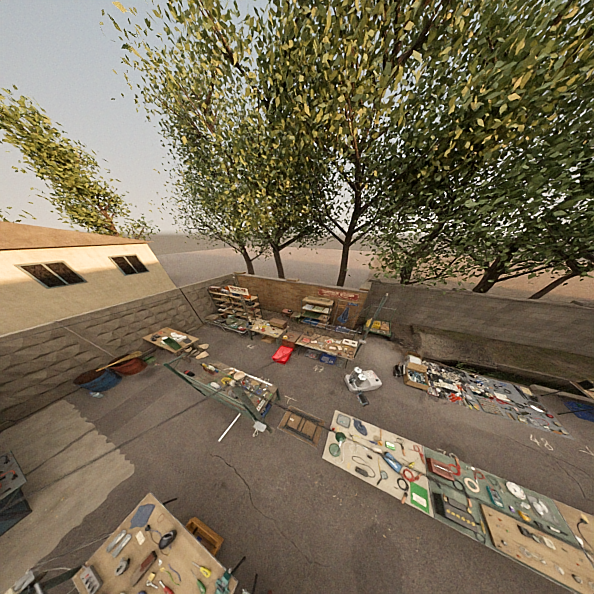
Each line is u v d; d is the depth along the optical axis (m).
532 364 3.925
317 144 4.035
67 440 2.533
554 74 2.116
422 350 4.379
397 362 4.111
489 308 4.328
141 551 1.348
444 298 4.608
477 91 2.544
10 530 1.775
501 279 5.515
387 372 3.815
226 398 2.316
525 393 3.346
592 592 1.193
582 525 1.488
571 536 1.434
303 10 2.875
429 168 3.219
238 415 2.884
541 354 4.249
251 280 5.866
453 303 4.603
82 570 1.271
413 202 3.724
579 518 1.525
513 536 1.410
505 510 1.565
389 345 4.722
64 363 3.017
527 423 2.812
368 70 3.414
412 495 1.645
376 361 4.136
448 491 1.676
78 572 1.263
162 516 1.513
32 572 1.153
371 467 1.841
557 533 1.447
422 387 3.313
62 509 1.910
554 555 1.329
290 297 5.655
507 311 4.210
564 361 4.026
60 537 1.737
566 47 2.079
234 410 2.766
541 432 2.695
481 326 4.726
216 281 5.468
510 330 4.489
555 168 3.295
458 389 3.389
